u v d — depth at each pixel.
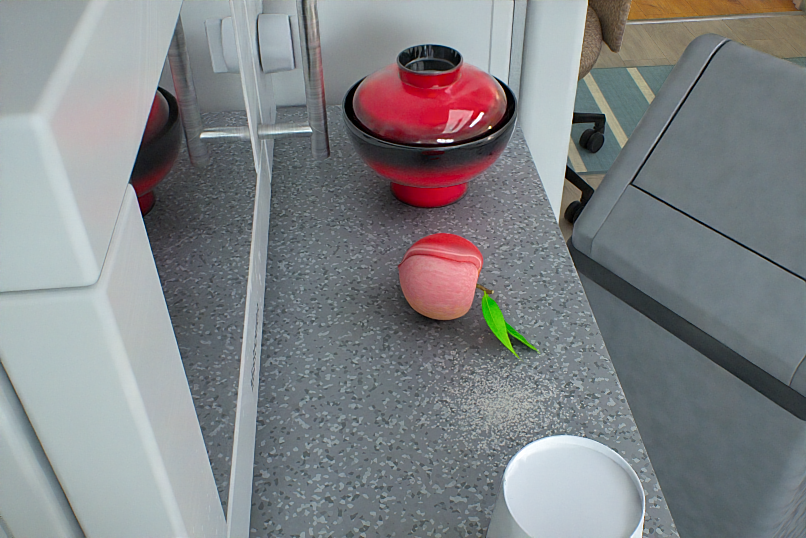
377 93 0.540
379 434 0.430
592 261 0.980
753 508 0.939
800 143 0.847
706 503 1.002
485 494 0.401
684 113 0.930
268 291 0.518
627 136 2.383
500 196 0.594
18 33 0.181
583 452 0.336
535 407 0.443
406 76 0.533
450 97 0.529
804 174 0.839
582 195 2.028
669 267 0.905
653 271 0.915
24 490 0.222
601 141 2.306
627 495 0.320
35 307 0.181
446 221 0.572
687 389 0.944
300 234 0.563
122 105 0.207
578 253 0.993
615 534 0.307
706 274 0.879
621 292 0.955
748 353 0.848
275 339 0.485
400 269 0.483
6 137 0.154
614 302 0.982
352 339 0.484
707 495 0.994
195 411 0.270
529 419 0.436
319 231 0.565
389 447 0.424
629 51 2.814
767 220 0.852
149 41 0.241
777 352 0.821
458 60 0.547
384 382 0.458
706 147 0.906
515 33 0.695
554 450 0.337
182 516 0.242
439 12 0.665
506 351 0.475
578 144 2.353
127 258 0.202
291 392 0.453
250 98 0.488
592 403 0.444
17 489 0.221
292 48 0.571
